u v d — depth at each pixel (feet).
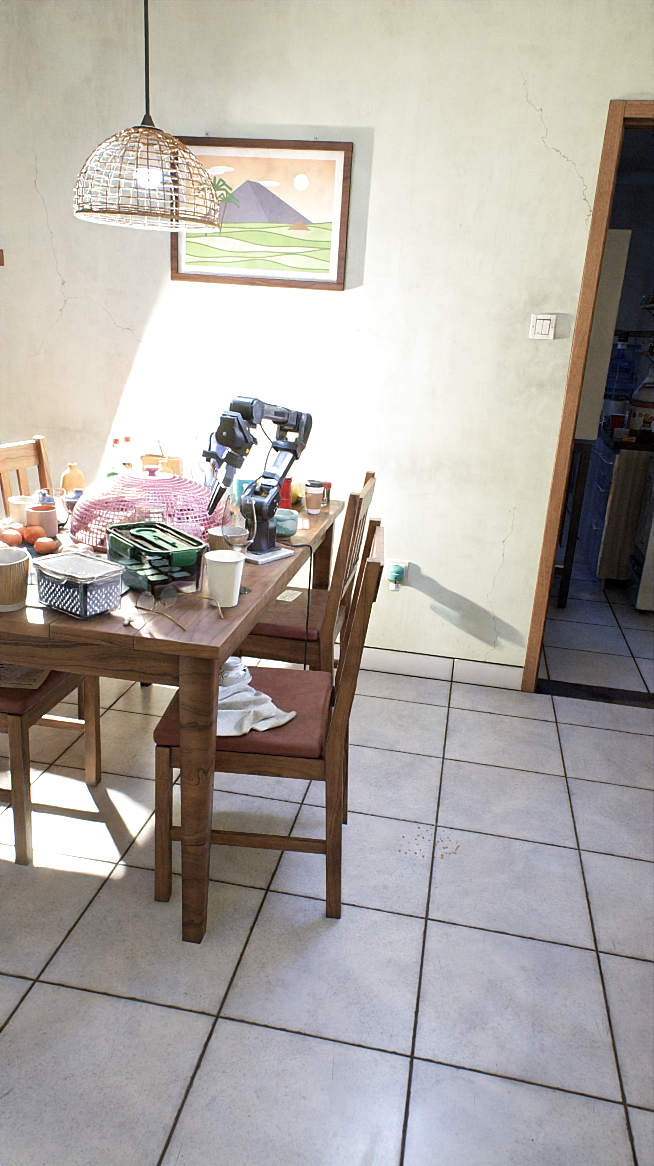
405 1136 4.863
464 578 10.617
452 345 9.832
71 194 10.159
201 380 10.515
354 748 9.152
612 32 8.682
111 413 10.864
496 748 9.367
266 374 10.340
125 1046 5.313
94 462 11.106
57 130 9.978
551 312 9.532
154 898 6.589
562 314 9.517
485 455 10.126
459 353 9.843
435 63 9.049
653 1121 5.069
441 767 8.883
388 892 6.876
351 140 9.412
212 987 5.805
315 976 5.958
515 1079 5.274
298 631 8.374
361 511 8.144
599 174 9.036
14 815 6.790
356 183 9.527
